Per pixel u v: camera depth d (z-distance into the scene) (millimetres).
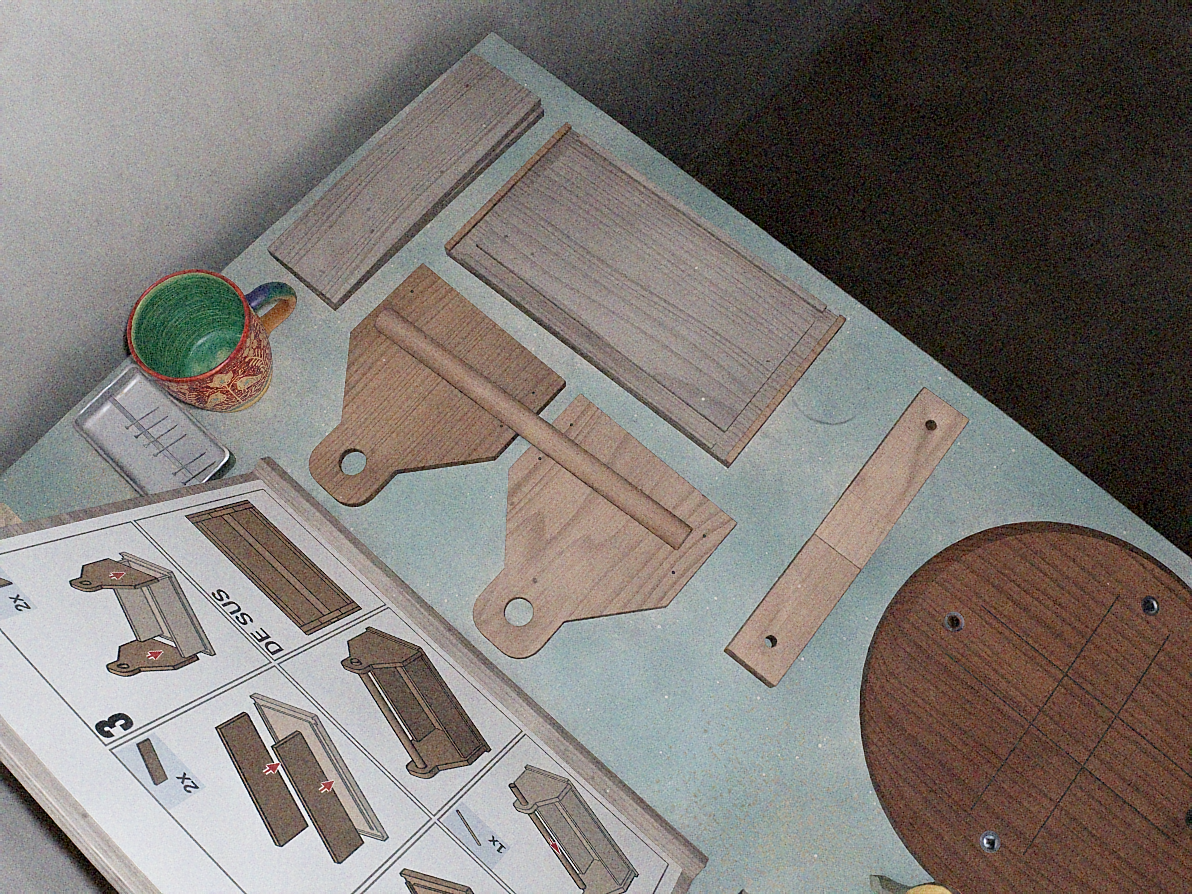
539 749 675
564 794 651
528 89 878
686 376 775
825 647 726
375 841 518
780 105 1830
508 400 750
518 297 795
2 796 528
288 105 777
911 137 1813
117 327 789
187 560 613
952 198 1773
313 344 797
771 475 768
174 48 645
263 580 643
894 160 1796
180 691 521
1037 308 1706
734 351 783
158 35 627
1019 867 651
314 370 789
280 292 717
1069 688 690
